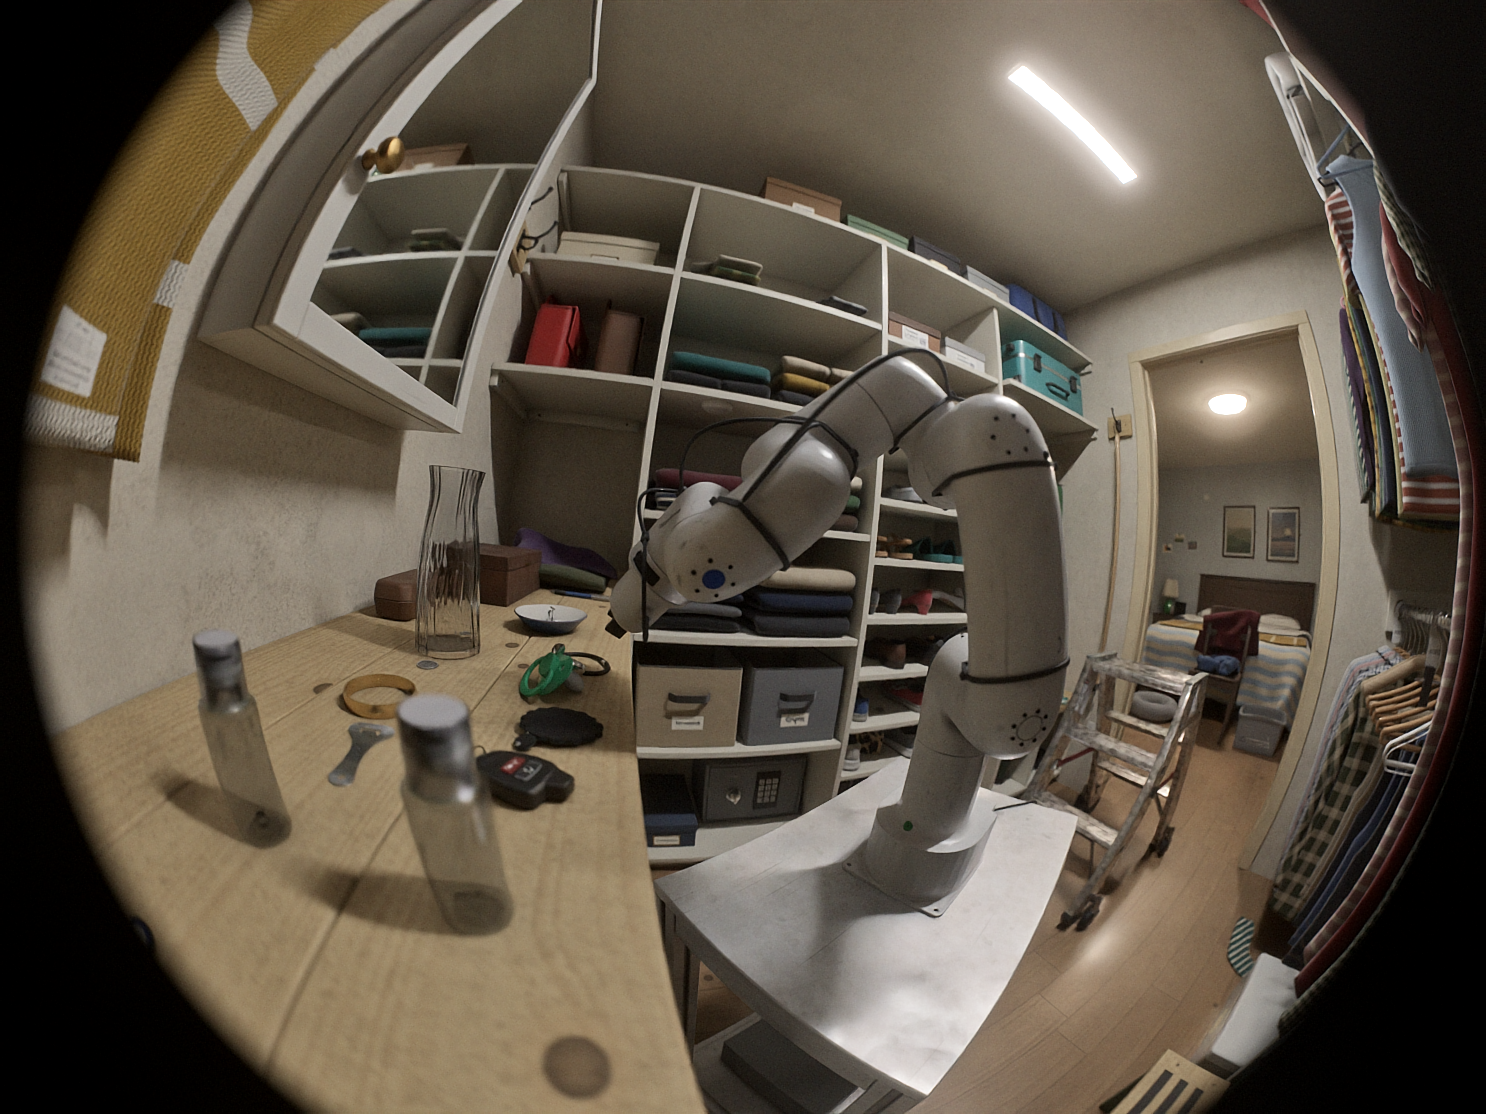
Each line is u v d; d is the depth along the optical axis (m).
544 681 0.322
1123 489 1.433
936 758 0.334
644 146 1.112
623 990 0.084
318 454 0.314
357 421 0.387
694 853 1.041
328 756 0.145
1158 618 3.429
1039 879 0.293
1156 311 1.171
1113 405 1.477
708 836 1.136
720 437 1.436
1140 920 0.512
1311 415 1.176
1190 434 2.555
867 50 0.641
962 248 1.493
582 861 0.153
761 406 1.080
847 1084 0.230
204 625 0.137
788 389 1.136
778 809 1.281
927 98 0.772
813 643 1.121
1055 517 0.235
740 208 1.095
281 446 0.246
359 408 0.362
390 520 0.513
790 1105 0.205
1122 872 0.758
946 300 1.441
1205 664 1.603
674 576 0.329
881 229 1.236
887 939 0.251
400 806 0.141
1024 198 1.071
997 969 0.187
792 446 0.319
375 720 0.207
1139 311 1.262
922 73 0.680
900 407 0.345
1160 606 3.673
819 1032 0.153
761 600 1.100
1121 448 1.444
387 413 0.395
